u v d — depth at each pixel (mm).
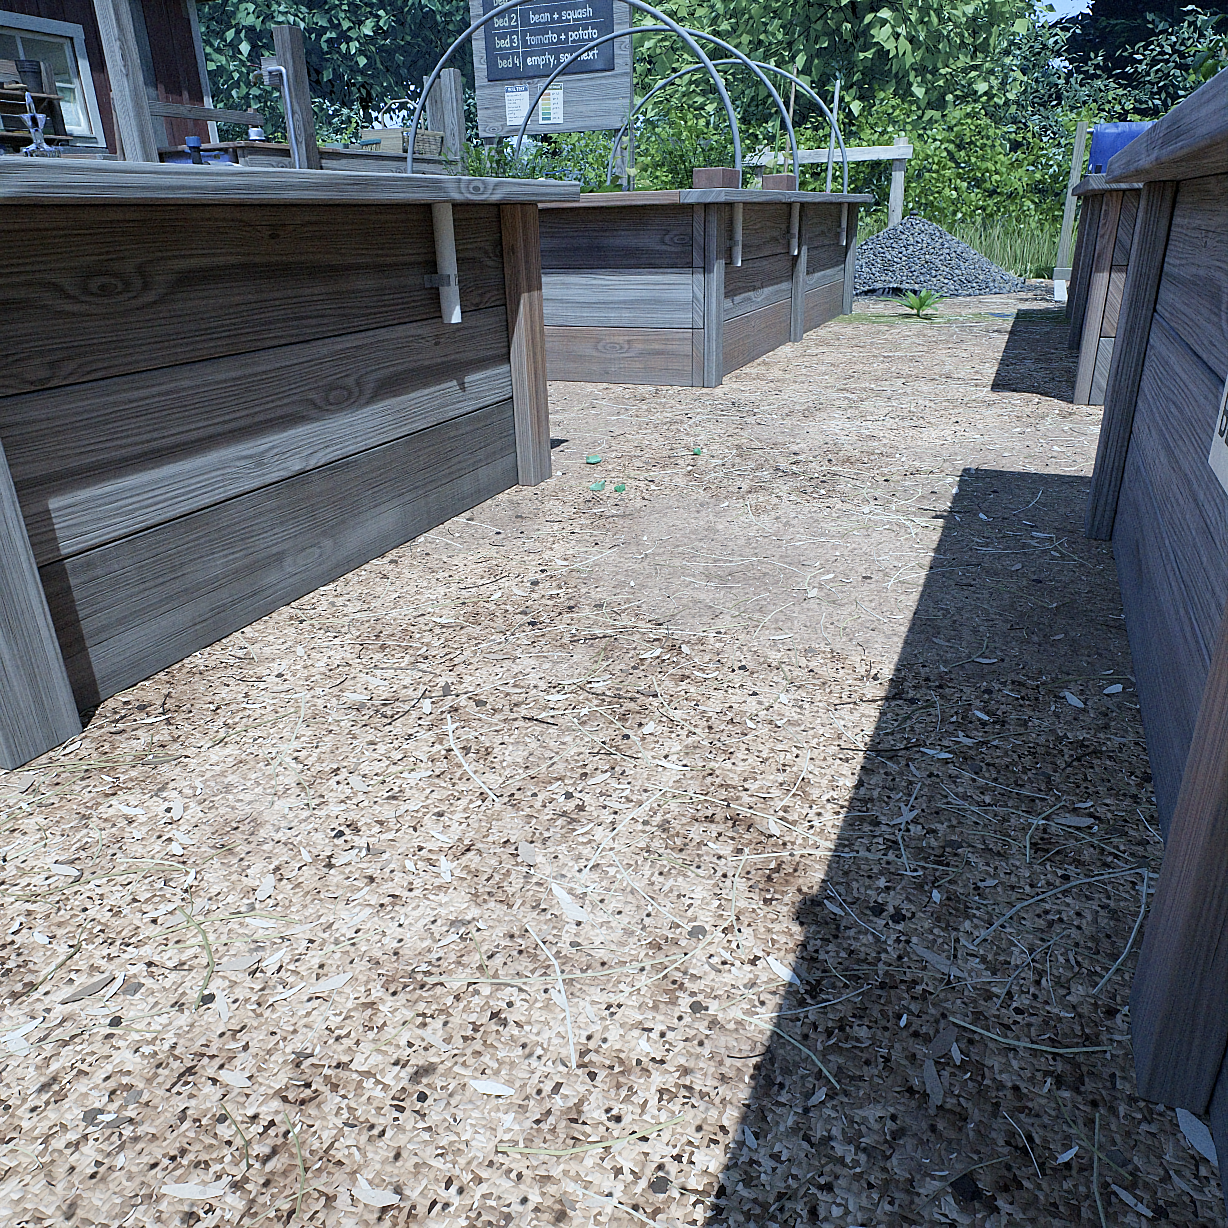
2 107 6982
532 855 833
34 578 982
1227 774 500
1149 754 948
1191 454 952
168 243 1127
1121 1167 551
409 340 1586
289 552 1387
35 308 988
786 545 1588
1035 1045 630
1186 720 800
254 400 1285
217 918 768
